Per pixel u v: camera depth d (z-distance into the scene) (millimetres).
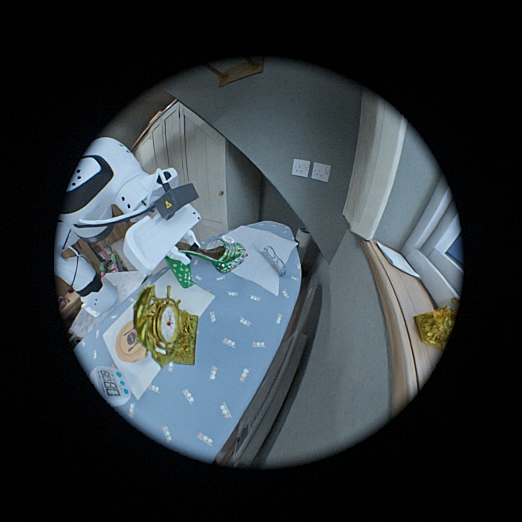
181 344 157
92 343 109
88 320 197
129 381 99
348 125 258
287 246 487
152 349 91
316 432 97
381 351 110
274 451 114
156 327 111
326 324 396
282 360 451
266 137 451
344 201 479
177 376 140
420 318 82
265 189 1287
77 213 56
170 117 541
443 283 93
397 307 111
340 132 295
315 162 434
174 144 729
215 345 201
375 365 106
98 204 84
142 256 130
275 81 226
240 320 250
